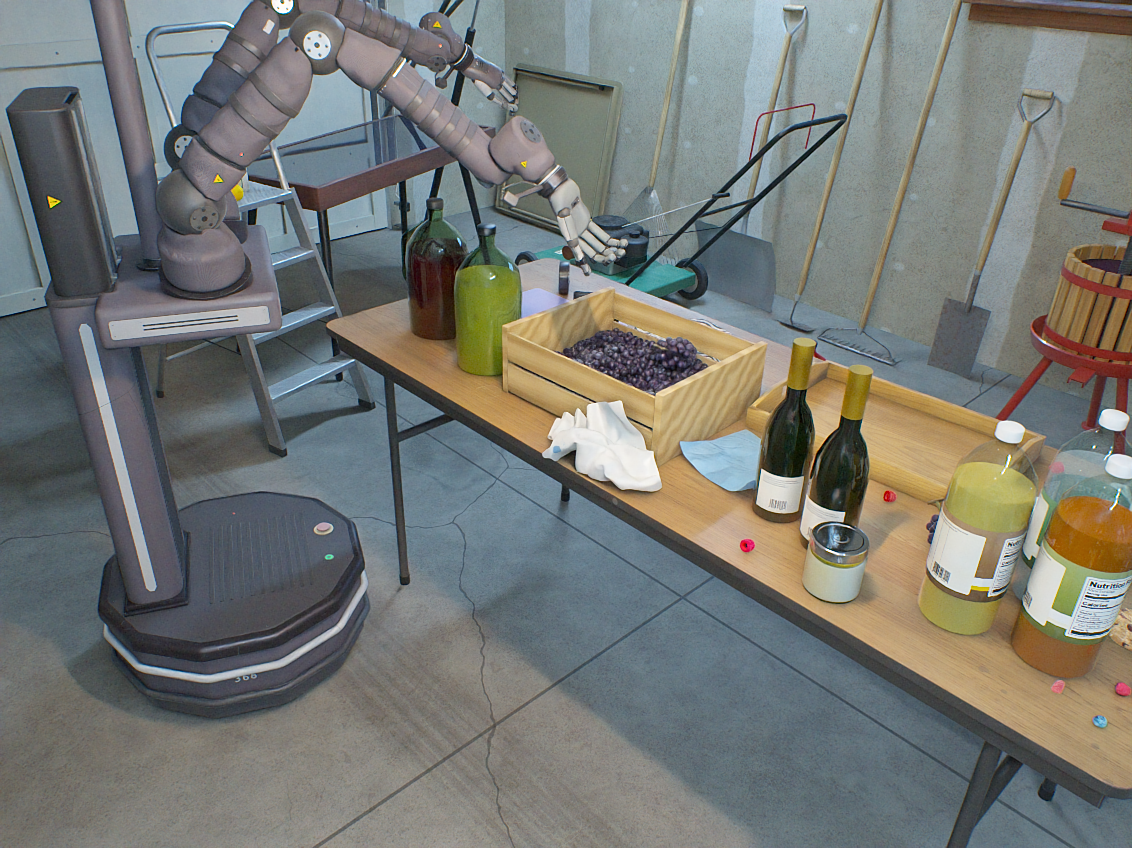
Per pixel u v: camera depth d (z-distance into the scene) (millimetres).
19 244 3969
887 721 2114
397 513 2386
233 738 2035
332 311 3206
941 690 1211
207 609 2029
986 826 1876
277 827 1841
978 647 1277
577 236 1646
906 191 3805
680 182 4669
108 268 1727
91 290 1682
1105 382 3185
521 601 2454
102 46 1589
